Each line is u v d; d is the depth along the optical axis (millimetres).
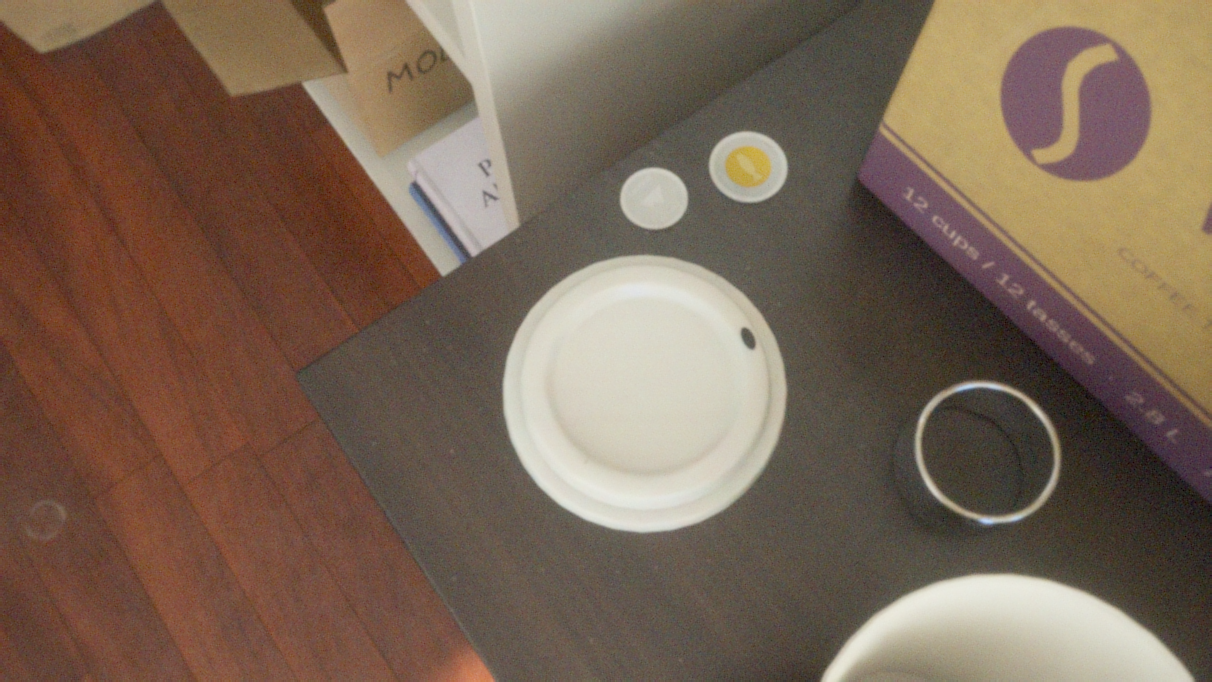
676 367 350
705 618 335
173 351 1187
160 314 1201
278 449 1151
